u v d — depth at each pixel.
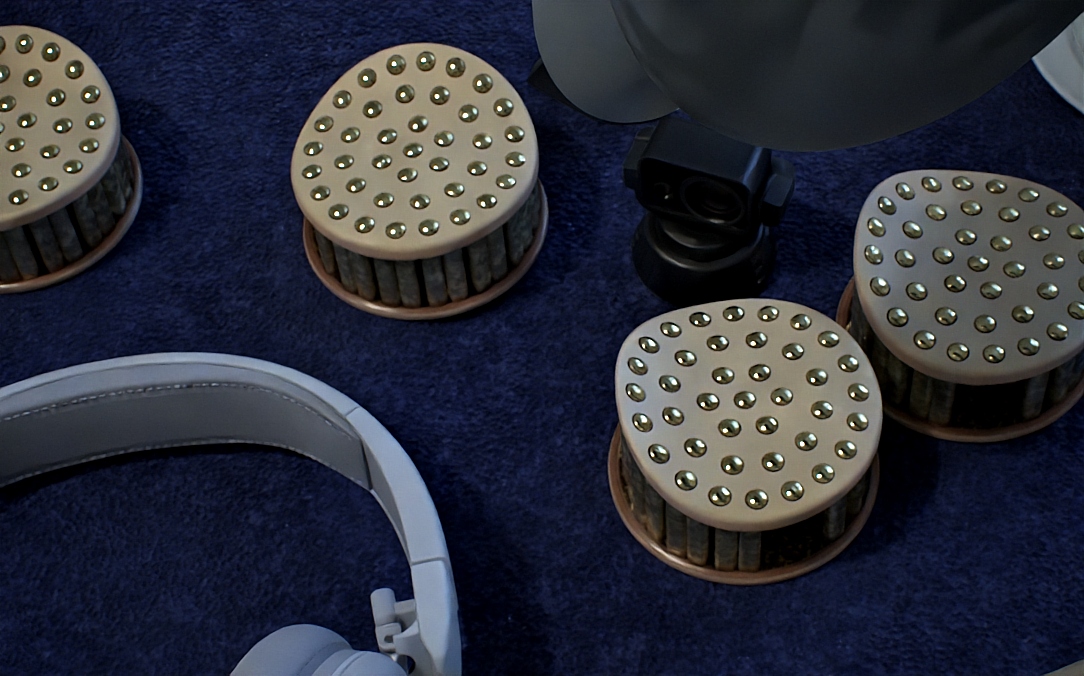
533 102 0.681
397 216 0.605
